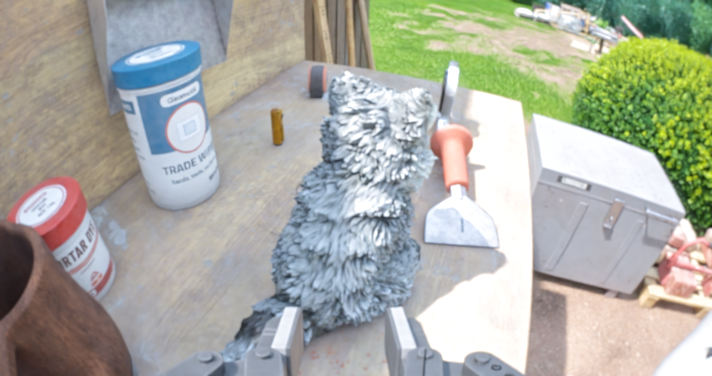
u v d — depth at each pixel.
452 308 0.360
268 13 0.781
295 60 0.971
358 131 0.312
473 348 0.318
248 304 0.361
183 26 0.504
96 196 0.472
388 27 5.420
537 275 1.462
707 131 1.363
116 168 0.502
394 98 0.317
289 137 0.645
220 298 0.365
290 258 0.307
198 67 0.413
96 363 0.200
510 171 0.573
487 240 0.431
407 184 0.322
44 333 0.157
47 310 0.163
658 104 1.677
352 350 0.322
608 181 1.076
